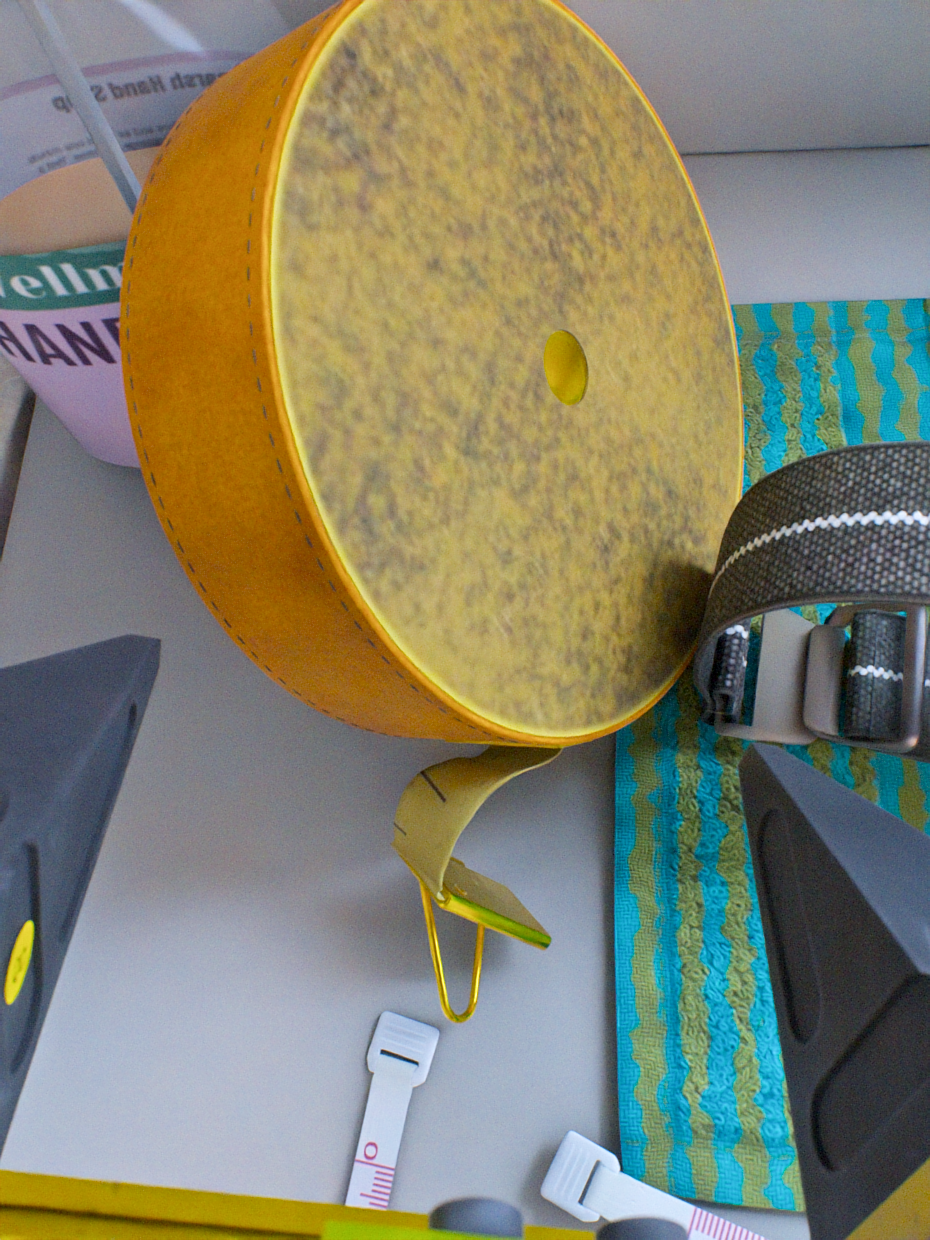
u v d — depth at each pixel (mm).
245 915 213
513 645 159
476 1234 59
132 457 239
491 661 155
